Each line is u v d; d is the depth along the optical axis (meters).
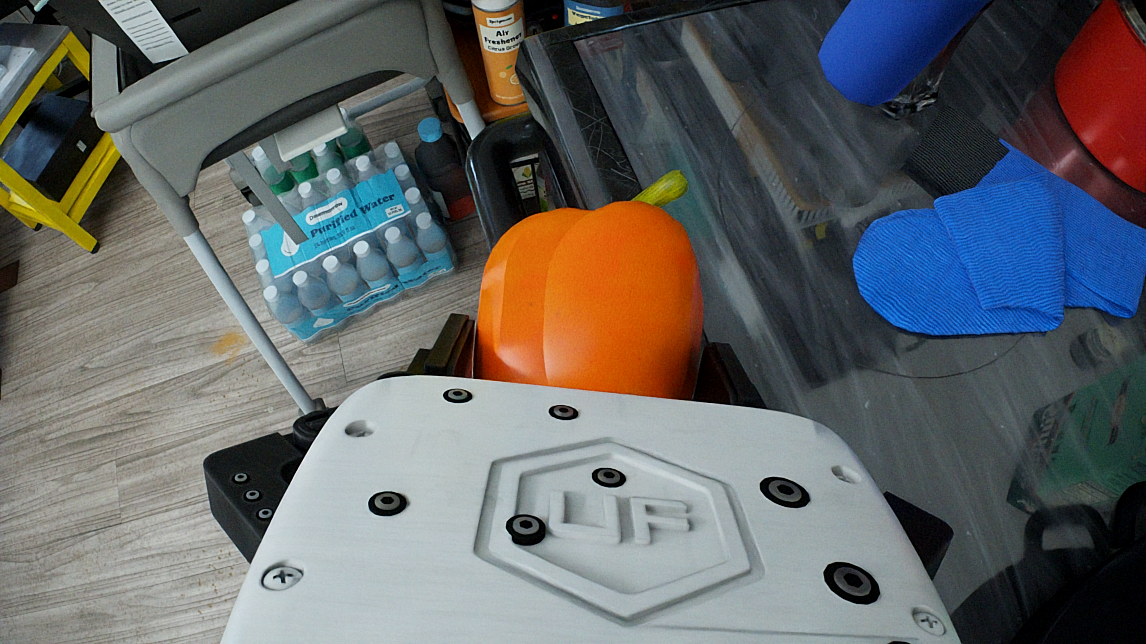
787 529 0.089
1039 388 0.329
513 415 0.112
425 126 1.220
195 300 1.393
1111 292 0.341
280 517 0.082
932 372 0.335
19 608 1.106
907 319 0.342
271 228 1.218
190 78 0.610
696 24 0.440
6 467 1.237
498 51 0.833
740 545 0.084
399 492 0.088
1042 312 0.332
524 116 0.485
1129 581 0.276
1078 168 0.388
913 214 0.371
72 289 1.420
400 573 0.073
